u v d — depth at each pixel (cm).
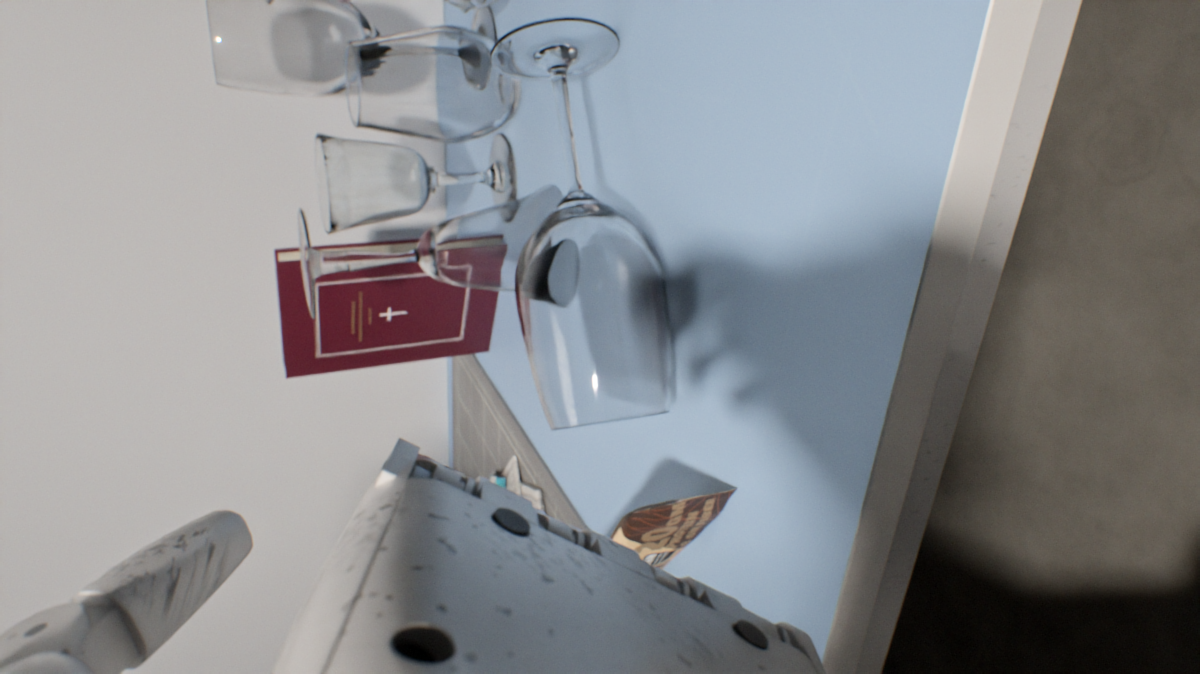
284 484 96.5
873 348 32.1
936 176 28.3
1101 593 110.6
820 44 32.7
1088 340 108.0
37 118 71.1
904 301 30.3
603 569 11.7
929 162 28.5
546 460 70.0
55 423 82.5
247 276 84.6
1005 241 32.2
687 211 43.7
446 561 9.4
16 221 73.7
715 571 45.7
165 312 82.6
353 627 8.1
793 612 39.3
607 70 50.3
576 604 10.1
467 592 9.0
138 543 91.8
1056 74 29.5
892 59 29.4
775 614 40.7
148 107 74.4
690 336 45.1
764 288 38.3
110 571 12.4
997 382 122.1
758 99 36.9
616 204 51.5
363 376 95.0
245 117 78.2
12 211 73.2
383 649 7.7
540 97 61.0
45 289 77.0
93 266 78.0
